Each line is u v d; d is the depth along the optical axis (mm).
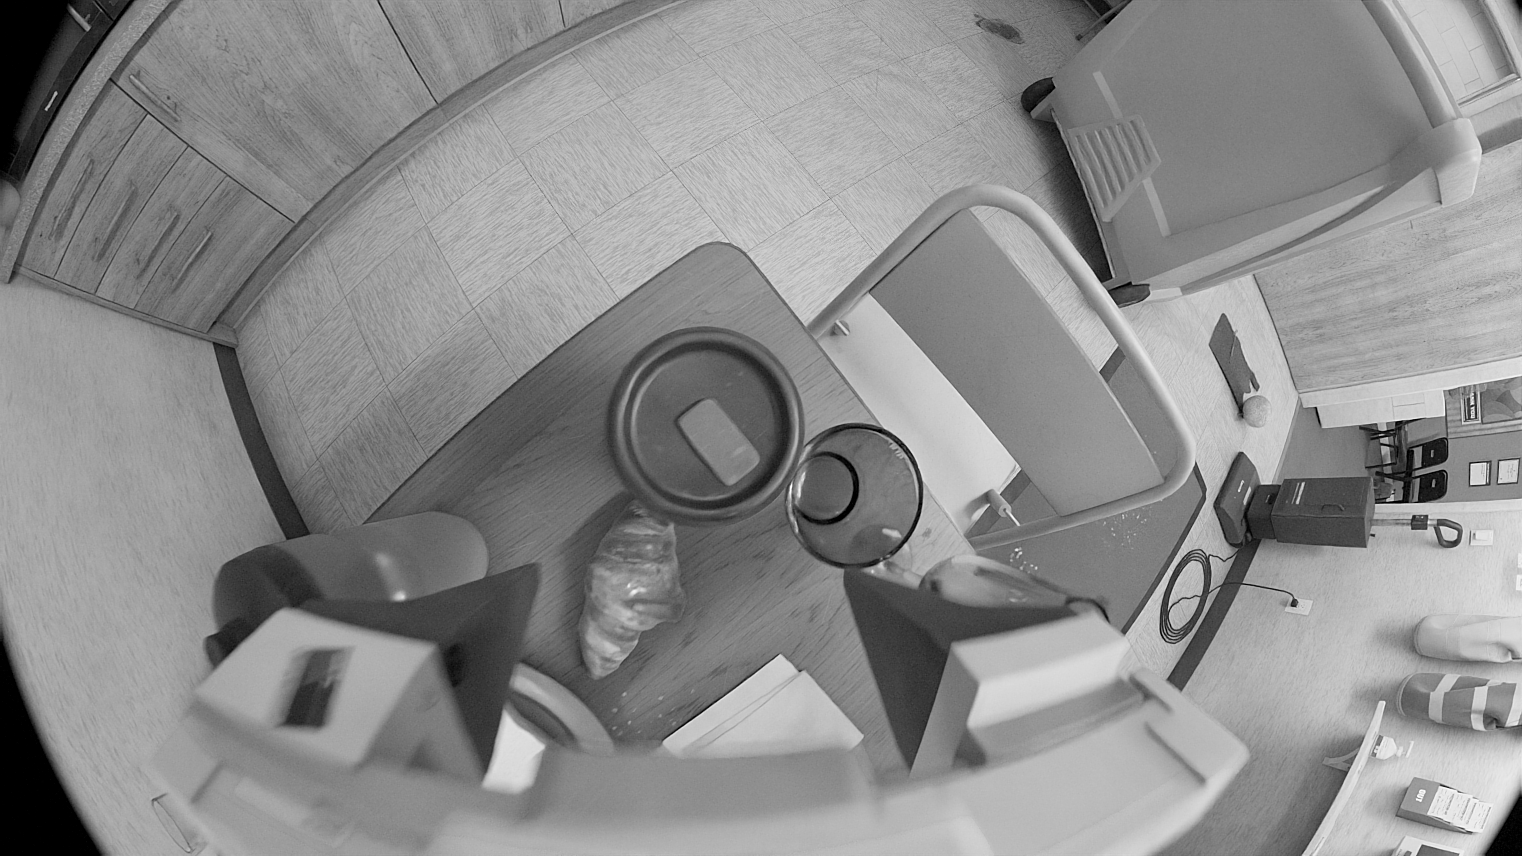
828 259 1192
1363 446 2254
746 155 1175
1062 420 490
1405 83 241
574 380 334
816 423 372
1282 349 1796
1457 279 624
